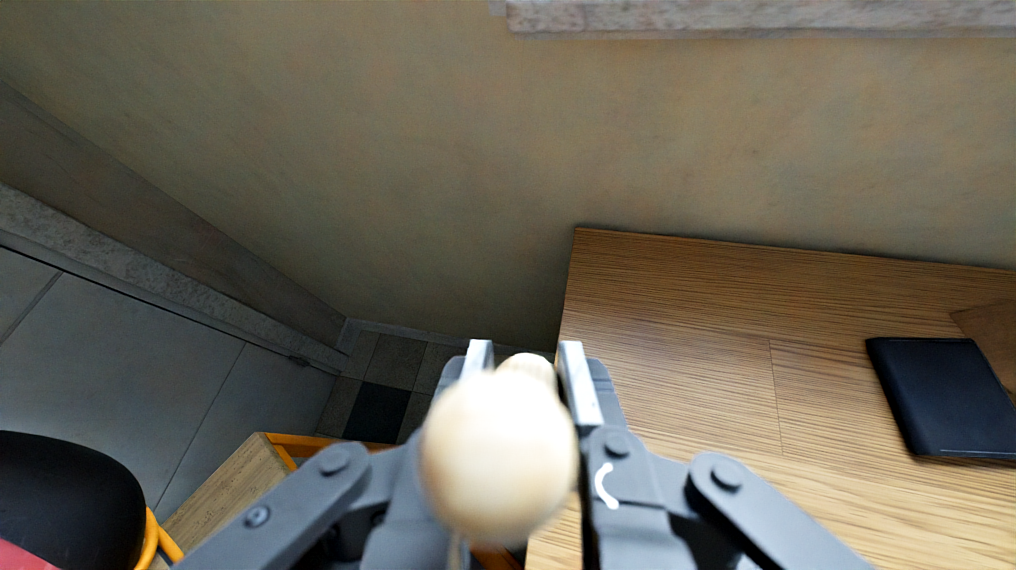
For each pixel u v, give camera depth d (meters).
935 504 0.309
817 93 0.286
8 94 0.497
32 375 0.556
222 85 0.414
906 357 0.349
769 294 0.413
